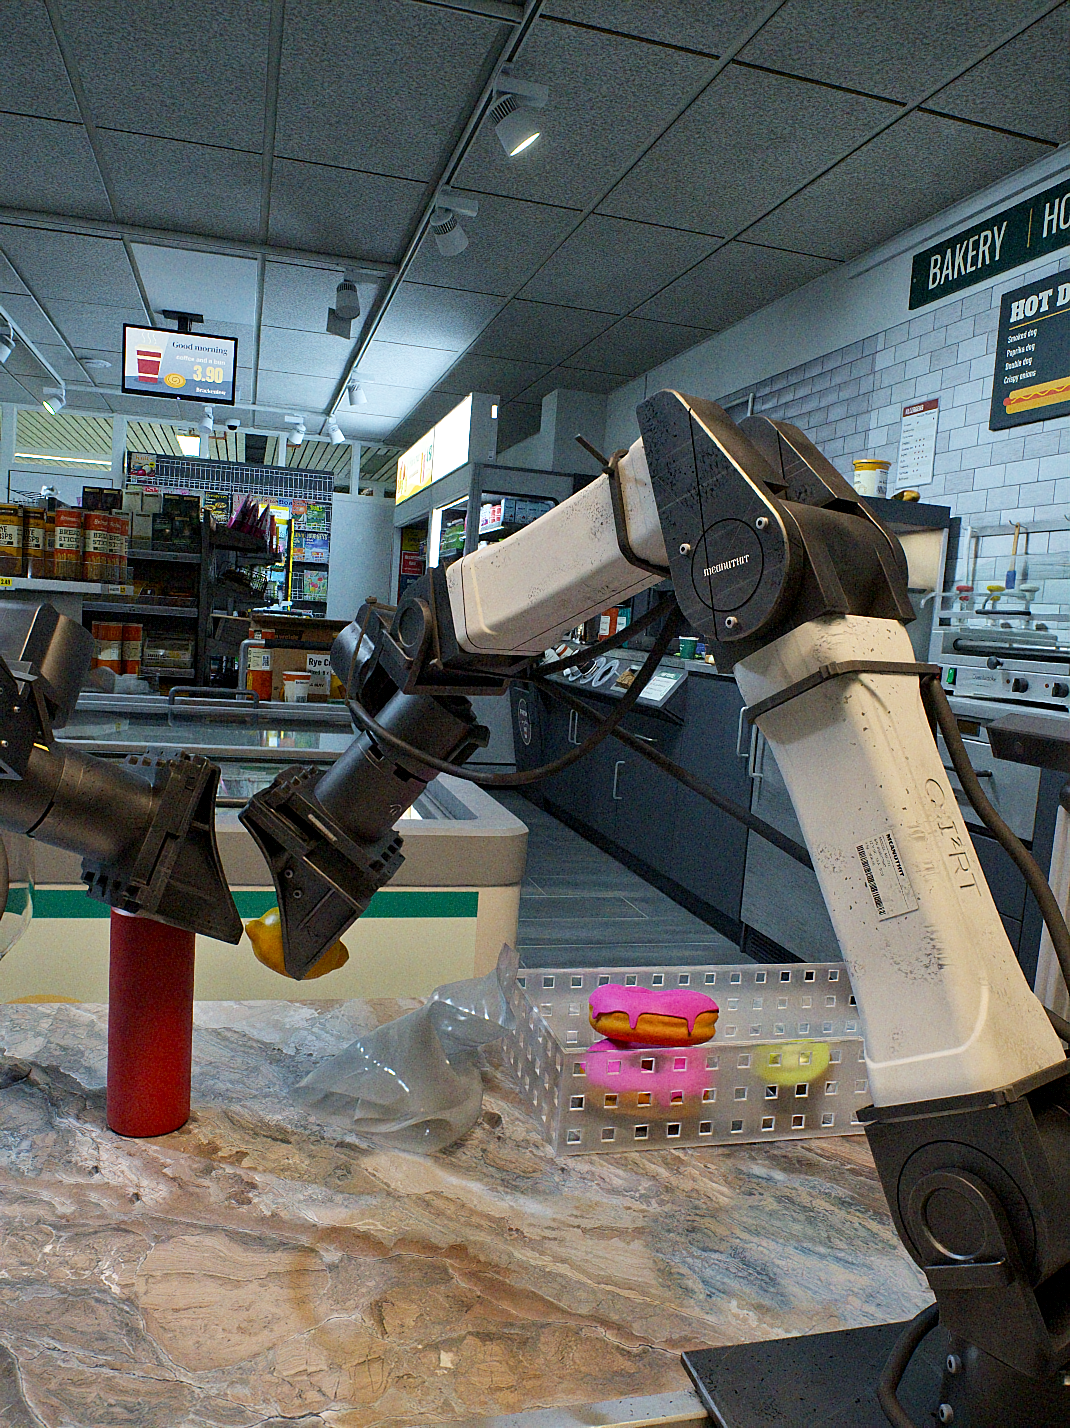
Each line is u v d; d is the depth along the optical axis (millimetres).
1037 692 2422
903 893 402
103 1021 879
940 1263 371
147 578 5015
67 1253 564
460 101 3191
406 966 1071
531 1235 618
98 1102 738
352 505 10047
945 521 3548
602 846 5057
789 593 423
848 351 4292
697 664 3918
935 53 2715
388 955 1065
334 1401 473
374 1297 550
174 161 3779
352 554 10101
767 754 3403
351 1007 955
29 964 973
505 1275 578
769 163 3461
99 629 3637
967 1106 371
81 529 3686
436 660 622
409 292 5206
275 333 6183
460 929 1082
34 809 575
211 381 5905
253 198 4096
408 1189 659
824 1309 566
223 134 3525
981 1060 373
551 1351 518
